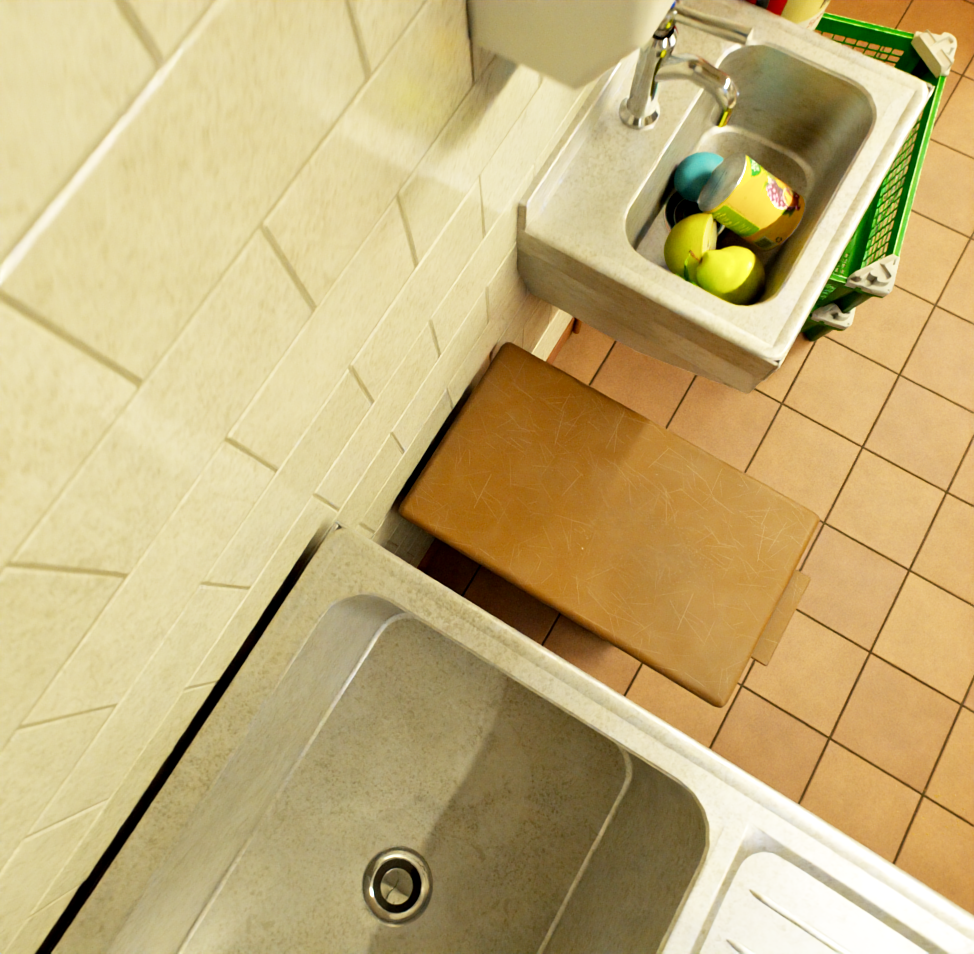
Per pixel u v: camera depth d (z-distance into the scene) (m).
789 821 0.617
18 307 0.252
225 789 0.675
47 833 0.508
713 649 0.864
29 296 0.252
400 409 0.740
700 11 0.830
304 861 0.874
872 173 0.778
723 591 0.880
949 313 1.649
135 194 0.271
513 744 0.900
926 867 1.393
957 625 1.492
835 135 0.863
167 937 0.776
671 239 0.838
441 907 0.860
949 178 1.725
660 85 0.747
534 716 0.907
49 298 0.260
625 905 0.706
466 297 0.739
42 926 0.604
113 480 0.354
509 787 0.889
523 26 0.407
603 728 0.637
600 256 0.761
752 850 0.617
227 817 0.738
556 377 0.945
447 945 0.851
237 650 0.673
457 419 0.937
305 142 0.350
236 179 0.318
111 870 0.617
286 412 0.493
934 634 1.489
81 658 0.420
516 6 0.397
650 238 0.901
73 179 0.245
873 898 0.604
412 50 0.394
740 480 0.910
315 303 0.446
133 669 0.489
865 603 1.505
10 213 0.230
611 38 0.380
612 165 0.787
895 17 1.829
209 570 0.520
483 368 1.004
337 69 0.343
